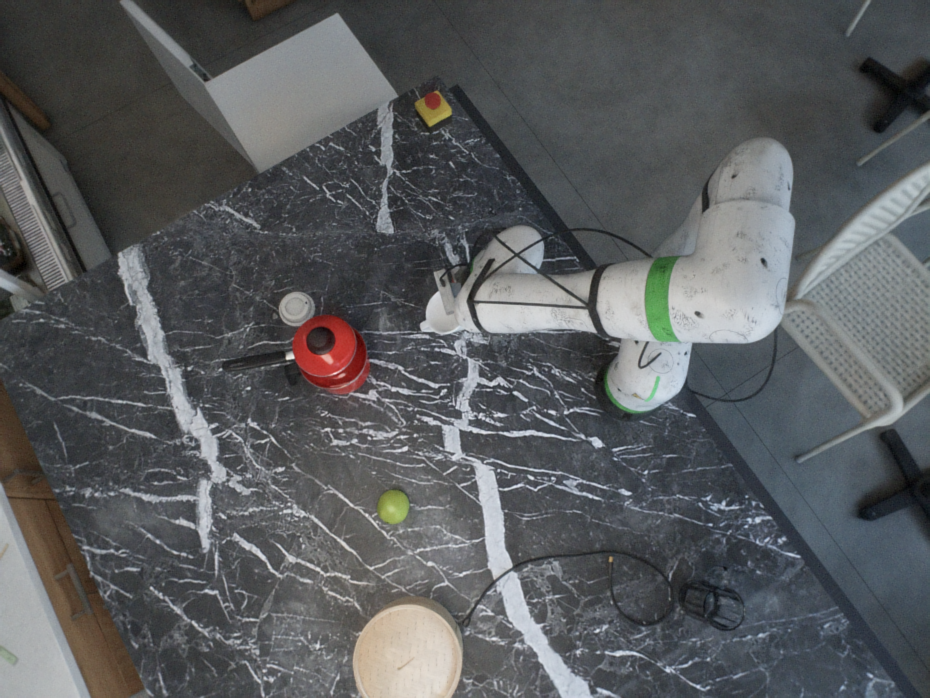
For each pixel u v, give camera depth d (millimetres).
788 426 2219
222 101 1840
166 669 1278
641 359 1075
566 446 1387
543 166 2494
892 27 2652
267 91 1847
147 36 2055
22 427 1540
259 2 2623
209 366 1442
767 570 1315
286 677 1272
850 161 2487
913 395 1790
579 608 1300
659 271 859
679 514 1347
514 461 1380
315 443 1394
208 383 1432
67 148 2540
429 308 1419
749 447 2202
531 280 1017
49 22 2705
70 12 2717
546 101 2571
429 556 1330
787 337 2303
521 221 1527
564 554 1328
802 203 2442
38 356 1453
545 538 1337
